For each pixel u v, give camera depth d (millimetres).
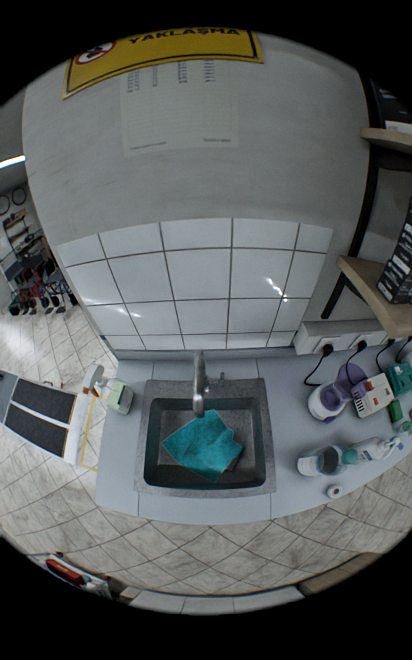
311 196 282
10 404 1163
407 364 477
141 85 107
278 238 364
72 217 310
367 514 420
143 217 334
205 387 591
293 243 369
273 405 570
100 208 307
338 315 541
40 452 987
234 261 414
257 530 663
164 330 600
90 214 313
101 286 463
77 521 586
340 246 358
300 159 227
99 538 515
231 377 658
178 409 719
